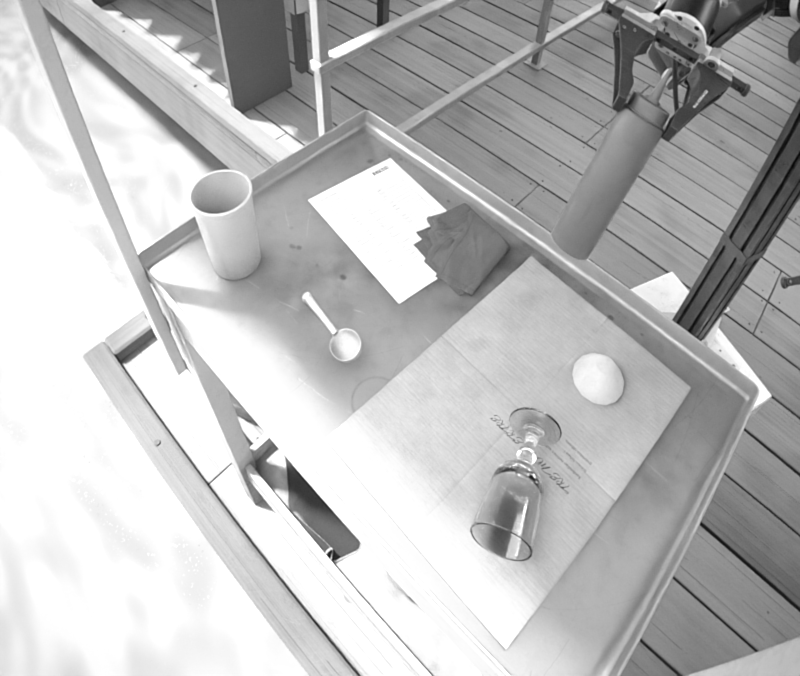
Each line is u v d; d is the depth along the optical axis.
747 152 2.461
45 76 0.509
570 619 0.539
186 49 2.729
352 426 0.651
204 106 2.376
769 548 1.380
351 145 0.967
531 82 2.665
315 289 0.773
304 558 1.337
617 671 0.489
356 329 0.737
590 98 2.617
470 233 0.825
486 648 0.521
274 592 1.239
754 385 0.683
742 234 0.864
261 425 0.756
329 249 0.819
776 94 2.834
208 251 0.746
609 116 2.535
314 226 0.845
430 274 0.798
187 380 1.608
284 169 0.908
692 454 0.651
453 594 0.550
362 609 1.086
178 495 1.357
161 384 1.595
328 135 0.947
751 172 2.367
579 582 0.561
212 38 2.798
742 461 1.531
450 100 2.314
